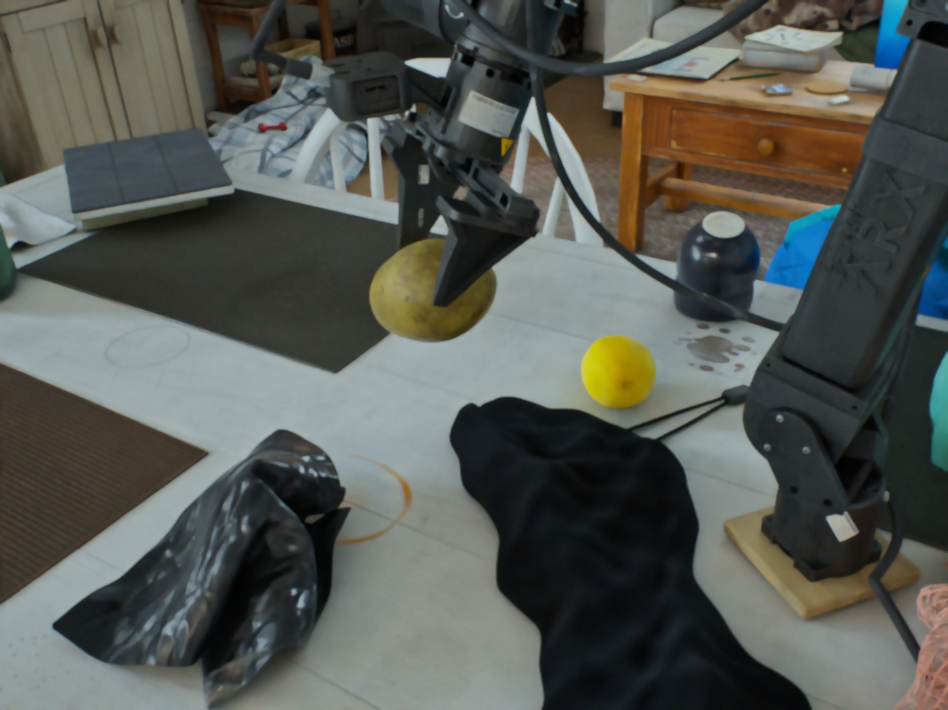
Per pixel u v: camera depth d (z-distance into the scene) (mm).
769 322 589
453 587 607
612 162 3346
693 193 2689
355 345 871
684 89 2385
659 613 558
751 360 825
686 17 3357
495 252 594
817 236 972
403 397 797
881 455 572
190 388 824
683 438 733
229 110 4030
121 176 1174
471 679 545
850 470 568
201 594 547
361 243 1065
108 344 896
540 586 590
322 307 937
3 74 2785
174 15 3228
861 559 583
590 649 537
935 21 419
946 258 912
